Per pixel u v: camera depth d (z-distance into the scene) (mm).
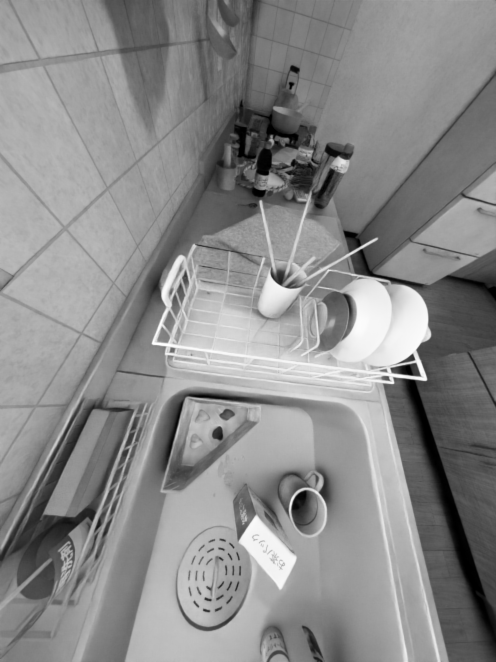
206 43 465
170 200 438
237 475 434
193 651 302
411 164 1509
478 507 846
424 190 1406
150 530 339
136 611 309
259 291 452
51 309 199
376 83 1149
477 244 1407
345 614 301
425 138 1356
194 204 584
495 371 878
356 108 1258
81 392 253
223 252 514
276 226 617
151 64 280
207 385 339
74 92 179
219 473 431
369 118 1295
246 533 292
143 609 315
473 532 845
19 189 152
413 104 1211
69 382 240
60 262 200
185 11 343
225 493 414
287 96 1111
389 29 975
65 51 164
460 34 963
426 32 970
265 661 288
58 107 168
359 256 2045
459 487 926
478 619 795
